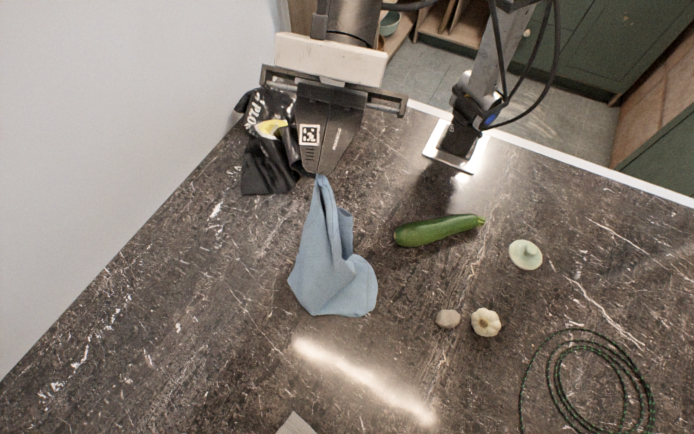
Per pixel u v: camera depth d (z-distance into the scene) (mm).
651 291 646
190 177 776
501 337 605
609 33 1729
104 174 584
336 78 268
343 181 771
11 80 416
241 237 702
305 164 341
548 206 739
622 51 1762
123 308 630
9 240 490
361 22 304
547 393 561
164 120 652
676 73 1572
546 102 2037
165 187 729
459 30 2211
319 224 422
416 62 2219
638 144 1608
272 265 671
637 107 1798
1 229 475
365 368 580
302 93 323
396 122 861
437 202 744
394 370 578
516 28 519
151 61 575
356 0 298
